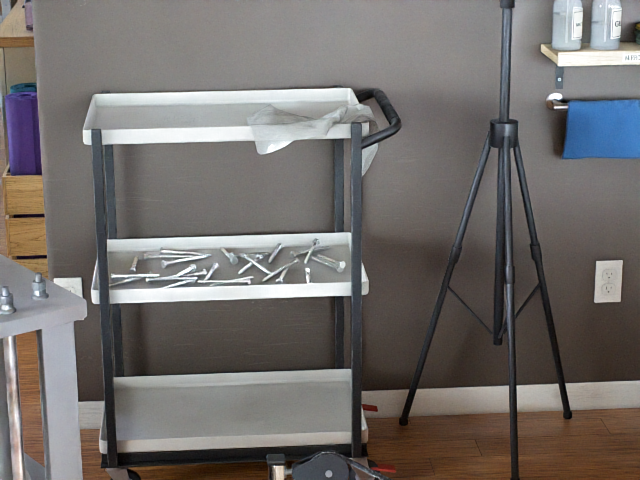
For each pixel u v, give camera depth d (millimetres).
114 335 3875
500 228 3714
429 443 3881
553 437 3911
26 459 2666
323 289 3470
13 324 2305
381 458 3799
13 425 2386
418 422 4006
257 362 3980
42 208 4871
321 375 3947
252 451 3574
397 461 3782
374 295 3952
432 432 3946
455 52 3785
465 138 3851
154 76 3743
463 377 4038
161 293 3442
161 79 3747
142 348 3944
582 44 3781
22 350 4525
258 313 3941
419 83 3801
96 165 3325
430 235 3917
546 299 3863
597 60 3626
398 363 4012
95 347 3933
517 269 3963
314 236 3837
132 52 3722
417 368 3921
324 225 3887
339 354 3938
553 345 3922
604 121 3771
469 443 3880
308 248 3817
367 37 3757
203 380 3925
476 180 3711
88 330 3918
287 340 3969
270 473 2333
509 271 3625
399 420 3984
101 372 3954
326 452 2339
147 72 3739
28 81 5085
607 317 4022
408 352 4006
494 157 3871
